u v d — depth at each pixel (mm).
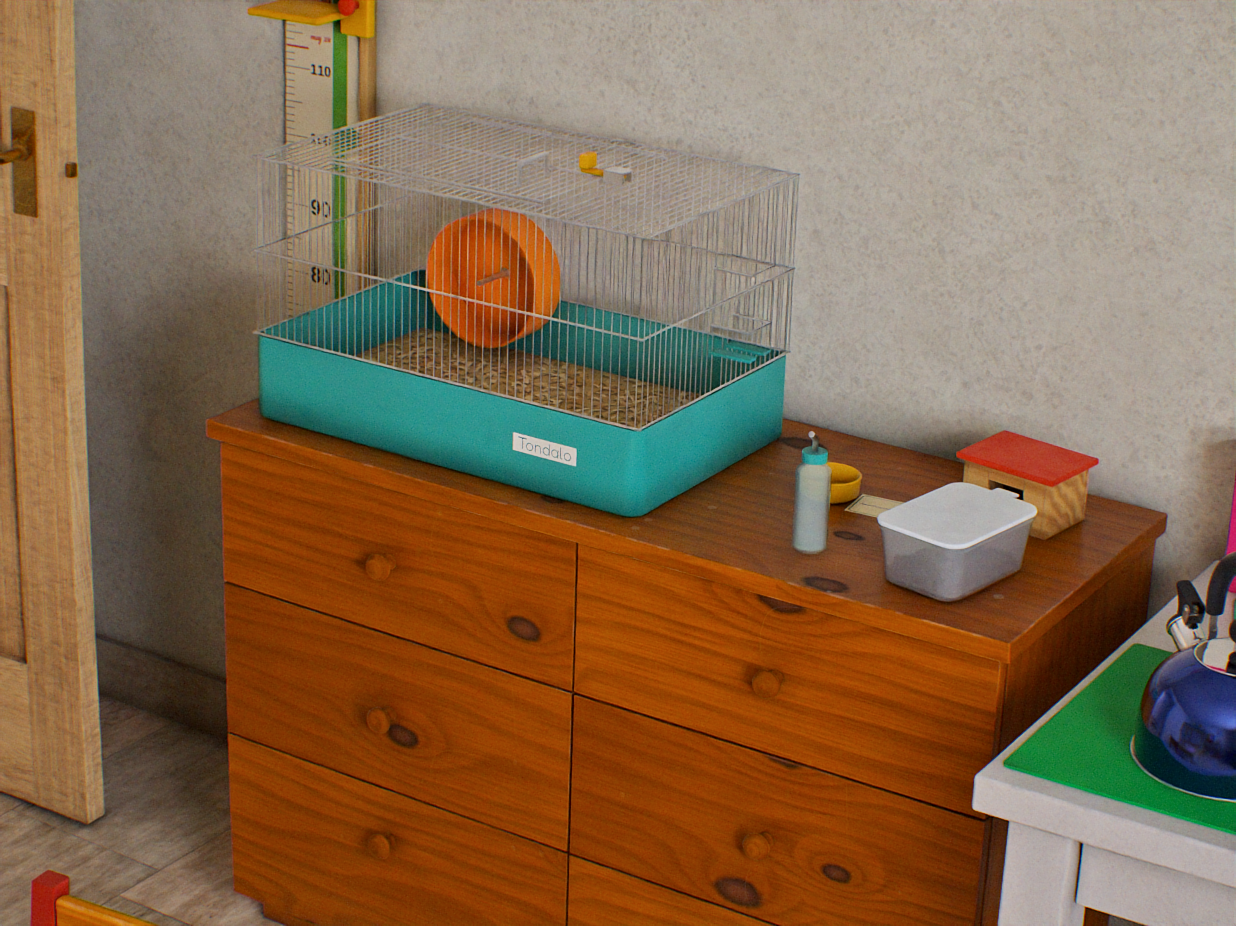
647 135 3482
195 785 4075
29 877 3788
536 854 3317
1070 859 2658
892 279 3348
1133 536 3139
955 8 3191
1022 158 3202
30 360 3701
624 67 3470
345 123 3731
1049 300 3238
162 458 4135
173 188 3959
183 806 4010
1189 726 2603
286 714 3483
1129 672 2875
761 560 3033
